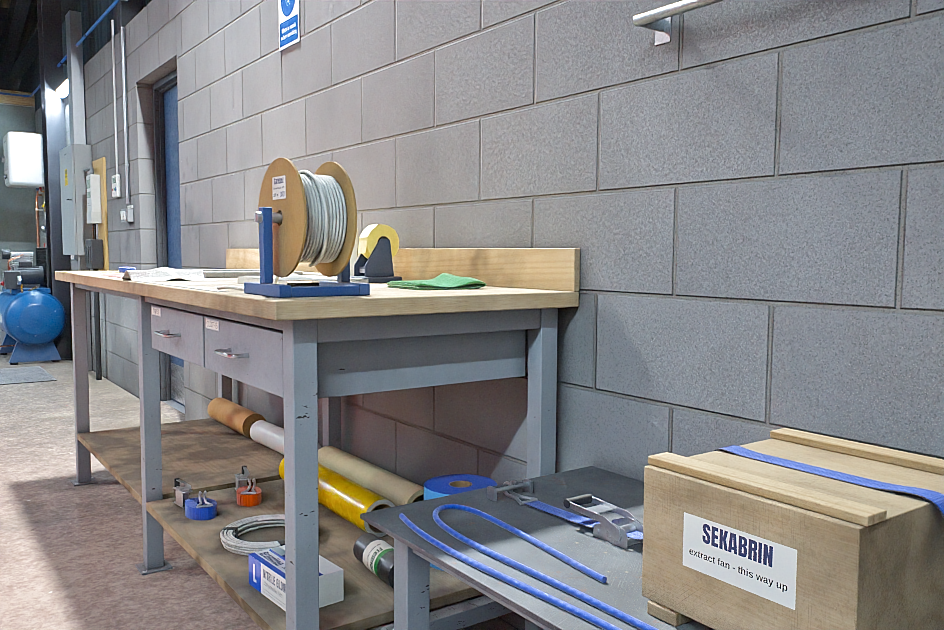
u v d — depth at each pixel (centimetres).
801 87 139.0
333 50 283.3
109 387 579.8
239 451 308.0
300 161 310.1
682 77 159.6
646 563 109.2
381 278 228.4
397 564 148.9
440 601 179.5
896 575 89.9
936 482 102.1
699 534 101.6
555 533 139.7
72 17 630.8
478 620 180.3
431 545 133.5
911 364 125.8
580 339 186.5
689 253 159.9
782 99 142.0
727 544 98.2
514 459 208.6
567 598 113.4
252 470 281.4
